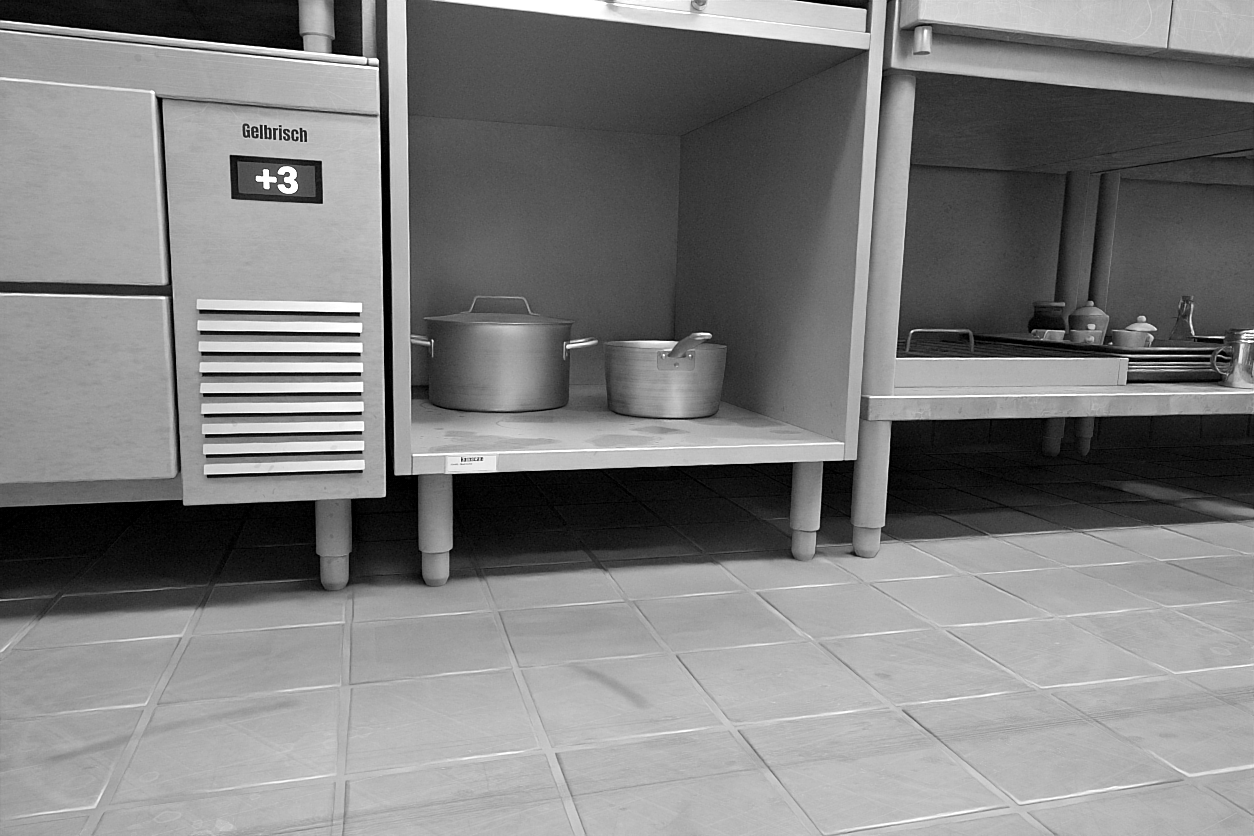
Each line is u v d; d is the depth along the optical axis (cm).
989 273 214.7
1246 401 143.0
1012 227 214.7
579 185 177.6
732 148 156.8
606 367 143.0
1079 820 66.1
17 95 86.5
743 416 143.9
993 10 112.7
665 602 108.7
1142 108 136.6
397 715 79.0
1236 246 234.3
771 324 142.9
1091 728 80.0
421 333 173.2
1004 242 214.6
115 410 92.8
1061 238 208.2
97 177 89.3
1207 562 131.7
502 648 93.7
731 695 84.4
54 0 109.0
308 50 101.6
